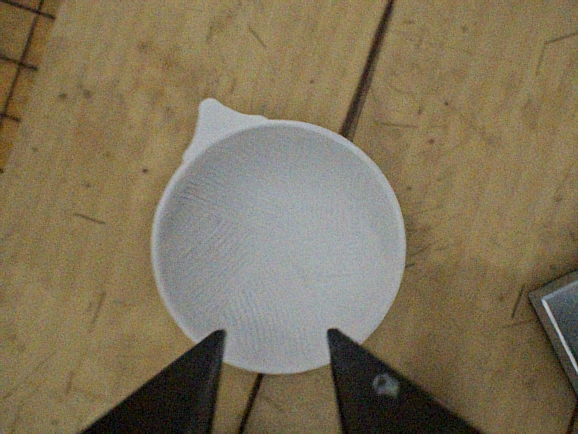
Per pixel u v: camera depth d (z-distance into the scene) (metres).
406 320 0.216
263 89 0.215
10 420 0.216
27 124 0.215
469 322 0.216
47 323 0.216
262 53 0.215
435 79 0.215
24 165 0.215
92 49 0.215
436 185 0.216
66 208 0.215
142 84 0.215
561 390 0.217
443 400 0.217
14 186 0.215
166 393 0.072
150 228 0.215
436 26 0.215
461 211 0.216
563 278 0.211
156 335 0.216
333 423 0.217
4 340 0.216
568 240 0.216
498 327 0.216
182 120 0.215
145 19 0.214
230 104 0.215
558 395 0.217
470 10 0.215
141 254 0.216
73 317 0.216
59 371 0.216
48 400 0.216
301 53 0.215
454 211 0.216
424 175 0.216
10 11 1.069
